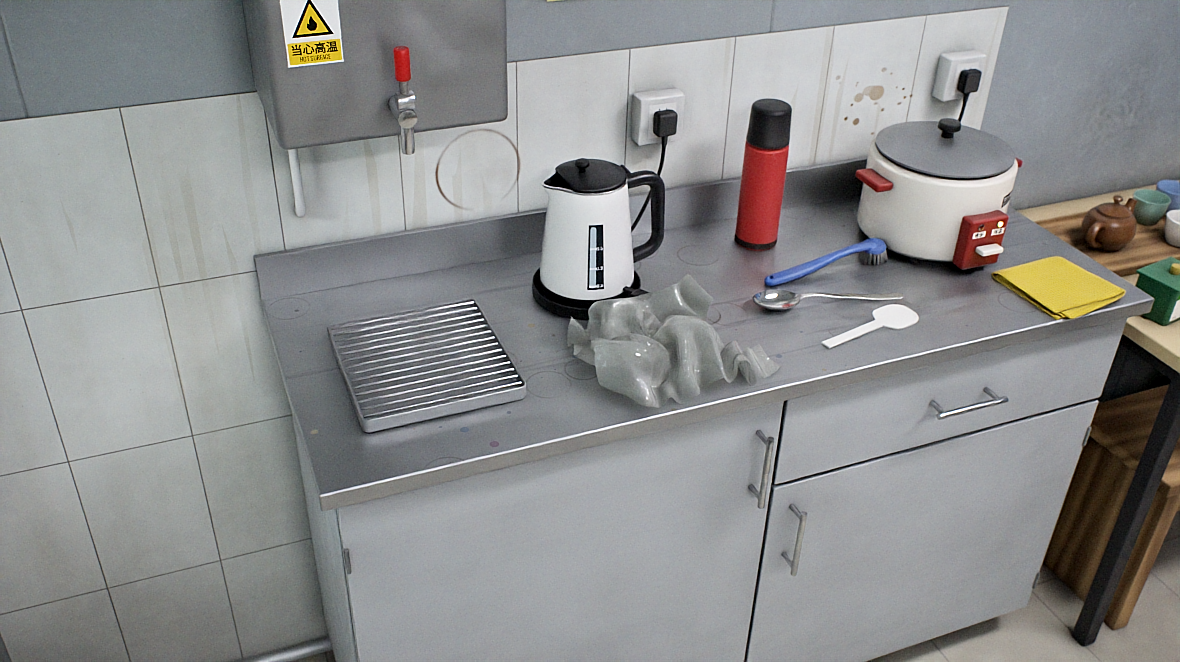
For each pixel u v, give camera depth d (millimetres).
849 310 1797
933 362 1716
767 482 1683
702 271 1895
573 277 1730
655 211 1786
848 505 1860
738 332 1735
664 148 1877
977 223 1838
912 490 1908
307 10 1348
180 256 1704
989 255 1890
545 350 1680
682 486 1675
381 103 1447
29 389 1724
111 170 1595
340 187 1746
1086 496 2333
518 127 1810
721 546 1787
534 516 1588
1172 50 2298
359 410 1504
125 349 1751
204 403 1857
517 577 1642
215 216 1692
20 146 1530
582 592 1716
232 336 1811
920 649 2283
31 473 1802
